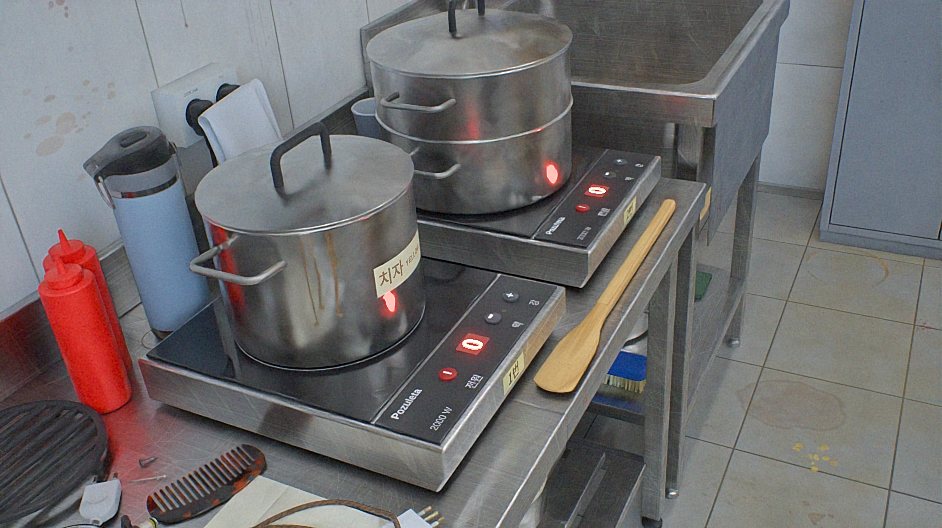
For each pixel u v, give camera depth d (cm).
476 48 112.2
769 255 254.9
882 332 220.9
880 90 231.4
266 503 86.4
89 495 87.1
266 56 136.0
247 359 95.3
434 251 121.7
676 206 132.3
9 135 100.1
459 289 104.3
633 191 123.4
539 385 97.5
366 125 146.4
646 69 194.6
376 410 86.7
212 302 105.5
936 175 235.5
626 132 146.8
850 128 239.4
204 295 110.4
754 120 170.3
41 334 106.2
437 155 115.5
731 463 186.4
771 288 240.6
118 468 92.2
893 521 170.8
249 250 86.3
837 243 257.6
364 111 151.5
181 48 120.4
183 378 95.0
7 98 99.1
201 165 127.7
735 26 182.1
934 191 237.7
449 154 114.9
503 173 116.4
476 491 86.0
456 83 109.8
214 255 88.6
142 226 102.0
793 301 234.9
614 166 129.9
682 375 162.4
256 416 92.3
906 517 171.4
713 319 196.1
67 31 104.4
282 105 141.4
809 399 201.7
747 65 150.5
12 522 86.8
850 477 180.9
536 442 91.2
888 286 237.7
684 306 154.9
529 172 117.9
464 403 86.9
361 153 95.8
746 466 185.4
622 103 140.3
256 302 89.7
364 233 87.0
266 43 135.4
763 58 166.8
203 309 104.4
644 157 131.8
